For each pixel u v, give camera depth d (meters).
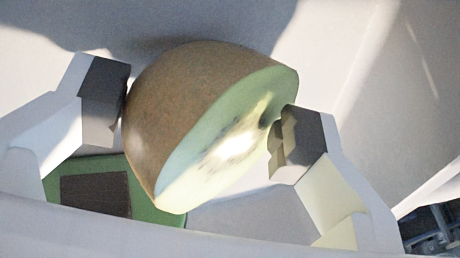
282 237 0.237
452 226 4.159
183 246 0.052
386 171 0.141
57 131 0.073
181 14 0.096
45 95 0.071
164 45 0.105
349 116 0.166
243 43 0.113
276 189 0.251
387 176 0.141
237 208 0.248
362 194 0.081
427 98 0.106
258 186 0.237
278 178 0.098
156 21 0.096
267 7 0.102
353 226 0.074
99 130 0.083
